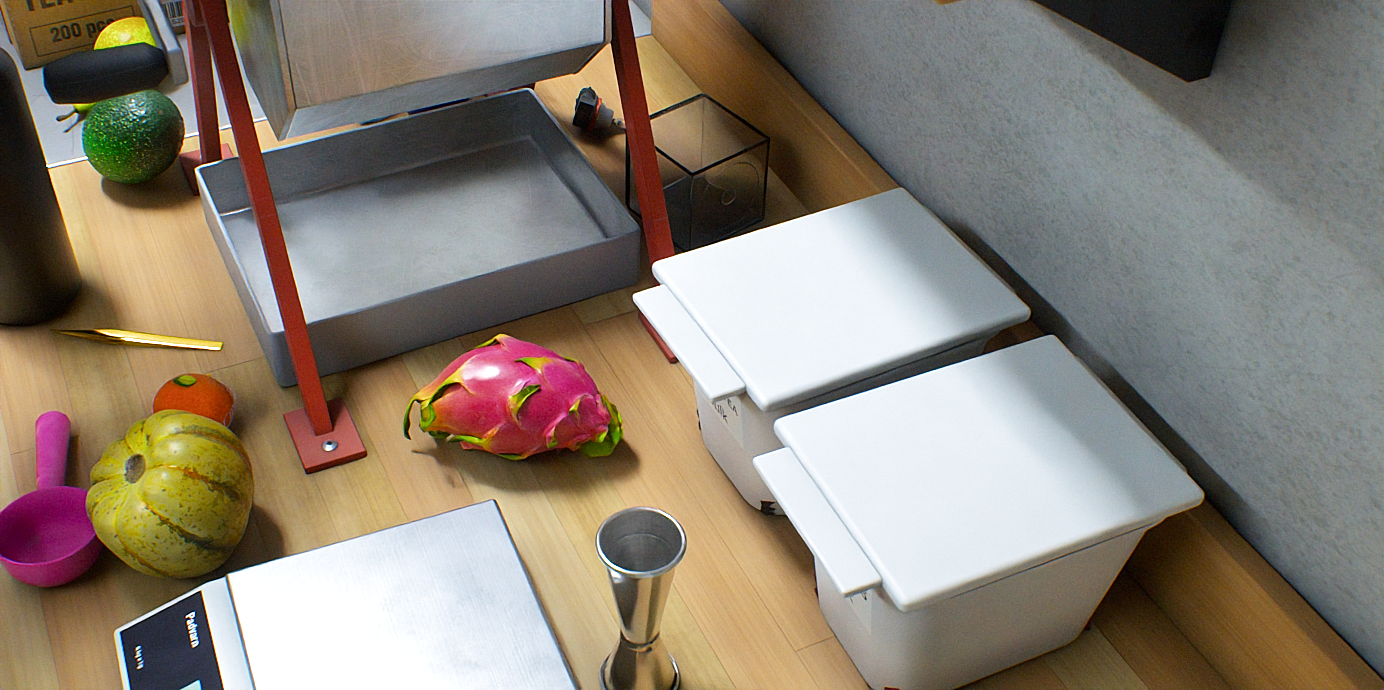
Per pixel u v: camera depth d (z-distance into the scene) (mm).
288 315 966
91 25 1321
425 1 903
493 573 855
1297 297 764
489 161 1227
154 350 1054
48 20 1299
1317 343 761
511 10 932
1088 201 899
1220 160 788
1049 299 964
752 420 885
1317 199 734
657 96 1312
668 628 887
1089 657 880
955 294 909
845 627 856
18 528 911
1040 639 856
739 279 914
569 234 1158
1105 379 933
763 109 1217
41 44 1309
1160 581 900
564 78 1330
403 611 833
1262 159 760
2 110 966
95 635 873
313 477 969
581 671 863
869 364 861
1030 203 954
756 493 940
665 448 997
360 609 834
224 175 1147
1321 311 752
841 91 1137
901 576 746
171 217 1167
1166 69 753
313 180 1186
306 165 1174
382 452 987
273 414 1010
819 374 853
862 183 1100
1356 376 743
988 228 1006
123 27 1262
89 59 844
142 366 1042
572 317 1092
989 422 828
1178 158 817
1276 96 740
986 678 867
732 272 919
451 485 967
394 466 978
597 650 874
